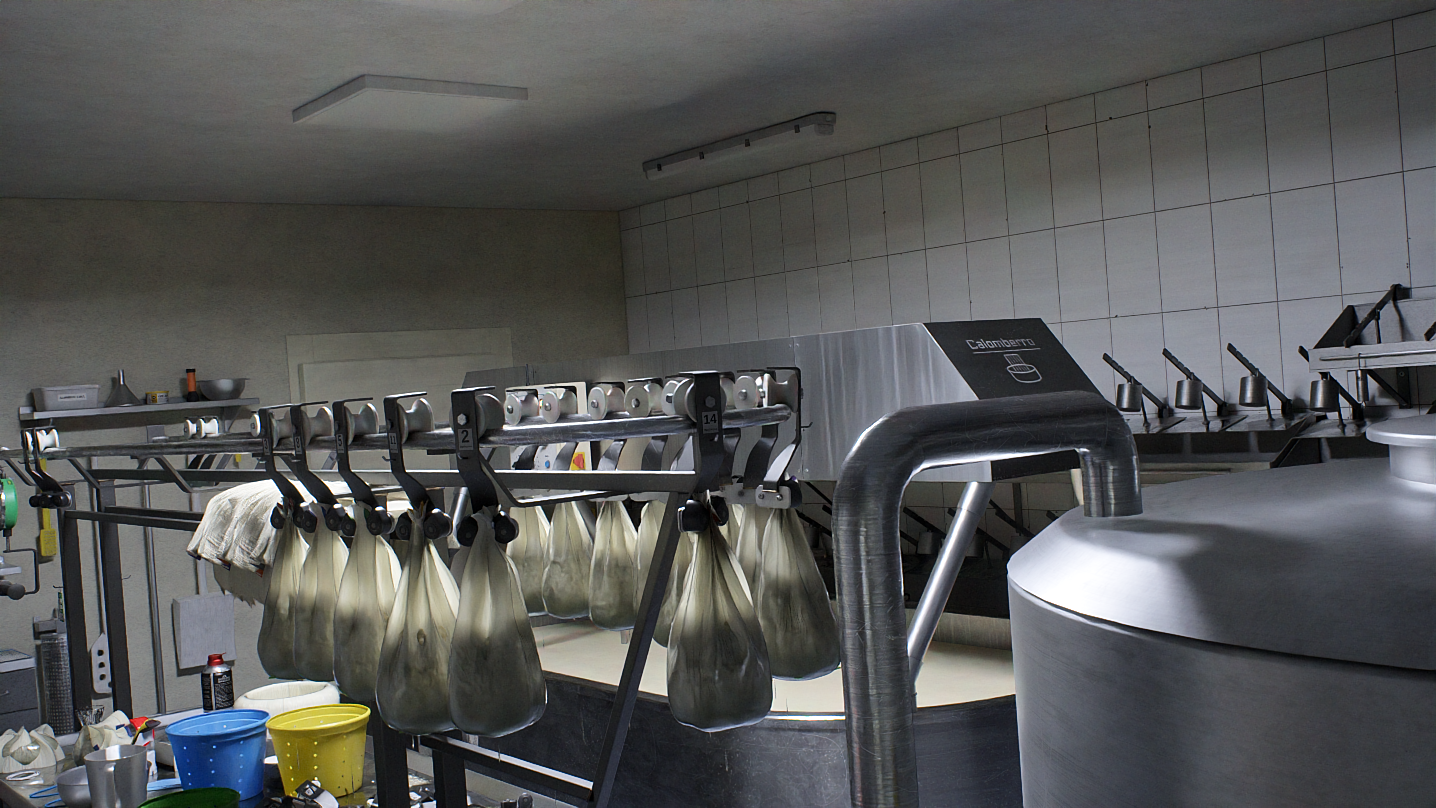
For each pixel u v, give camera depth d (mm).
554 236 8101
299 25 3881
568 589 2822
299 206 7156
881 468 839
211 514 3250
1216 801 743
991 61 5002
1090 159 5775
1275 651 706
